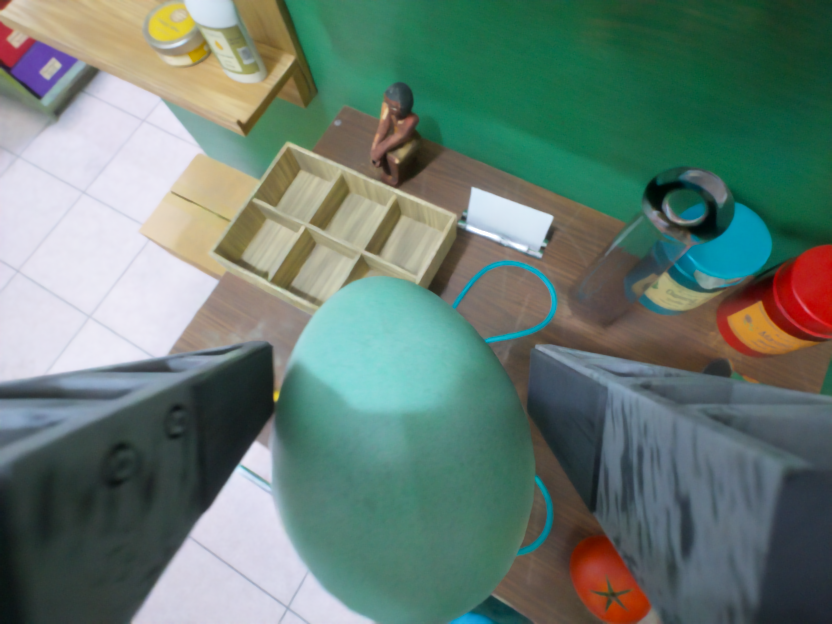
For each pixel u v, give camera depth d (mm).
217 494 69
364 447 74
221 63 475
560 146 430
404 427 75
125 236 1465
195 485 64
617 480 61
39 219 1512
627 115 362
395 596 74
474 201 452
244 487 1201
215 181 854
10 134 1633
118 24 534
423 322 90
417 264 444
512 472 80
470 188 503
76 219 1500
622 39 310
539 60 359
